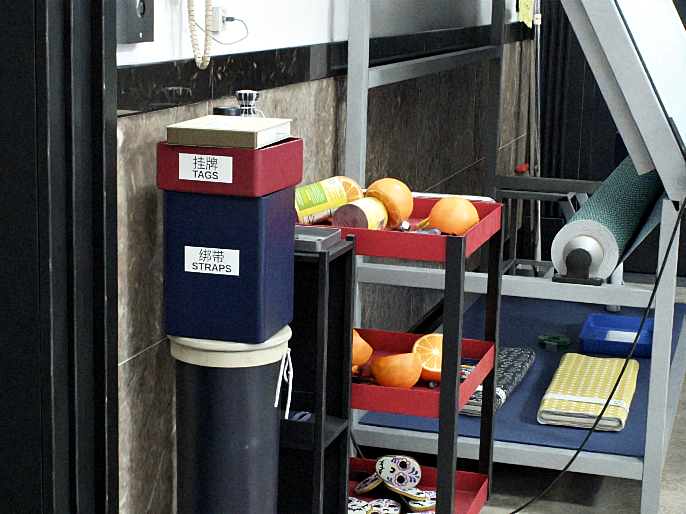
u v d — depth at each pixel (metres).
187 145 2.147
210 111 2.519
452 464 2.580
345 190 2.827
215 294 2.196
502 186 4.868
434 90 4.203
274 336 2.248
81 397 2.094
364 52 3.176
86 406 2.125
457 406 2.575
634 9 3.312
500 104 5.267
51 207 1.981
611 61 3.017
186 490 2.289
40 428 2.048
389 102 3.712
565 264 3.215
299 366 2.598
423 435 3.313
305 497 2.643
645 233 3.306
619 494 3.440
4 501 2.089
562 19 5.749
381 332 3.014
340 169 3.329
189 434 2.262
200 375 2.227
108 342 2.135
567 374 3.674
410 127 3.955
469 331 4.295
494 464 3.630
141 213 2.272
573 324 4.421
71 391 2.079
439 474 2.591
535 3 5.495
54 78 1.958
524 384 3.741
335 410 2.591
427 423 3.388
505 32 5.189
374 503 2.919
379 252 2.551
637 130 3.069
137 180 2.247
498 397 3.486
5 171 1.987
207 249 2.185
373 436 3.337
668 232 3.048
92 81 2.054
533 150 5.603
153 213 2.318
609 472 3.184
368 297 3.671
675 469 3.630
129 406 2.290
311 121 3.086
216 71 2.505
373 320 3.739
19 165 1.979
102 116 2.060
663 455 3.225
